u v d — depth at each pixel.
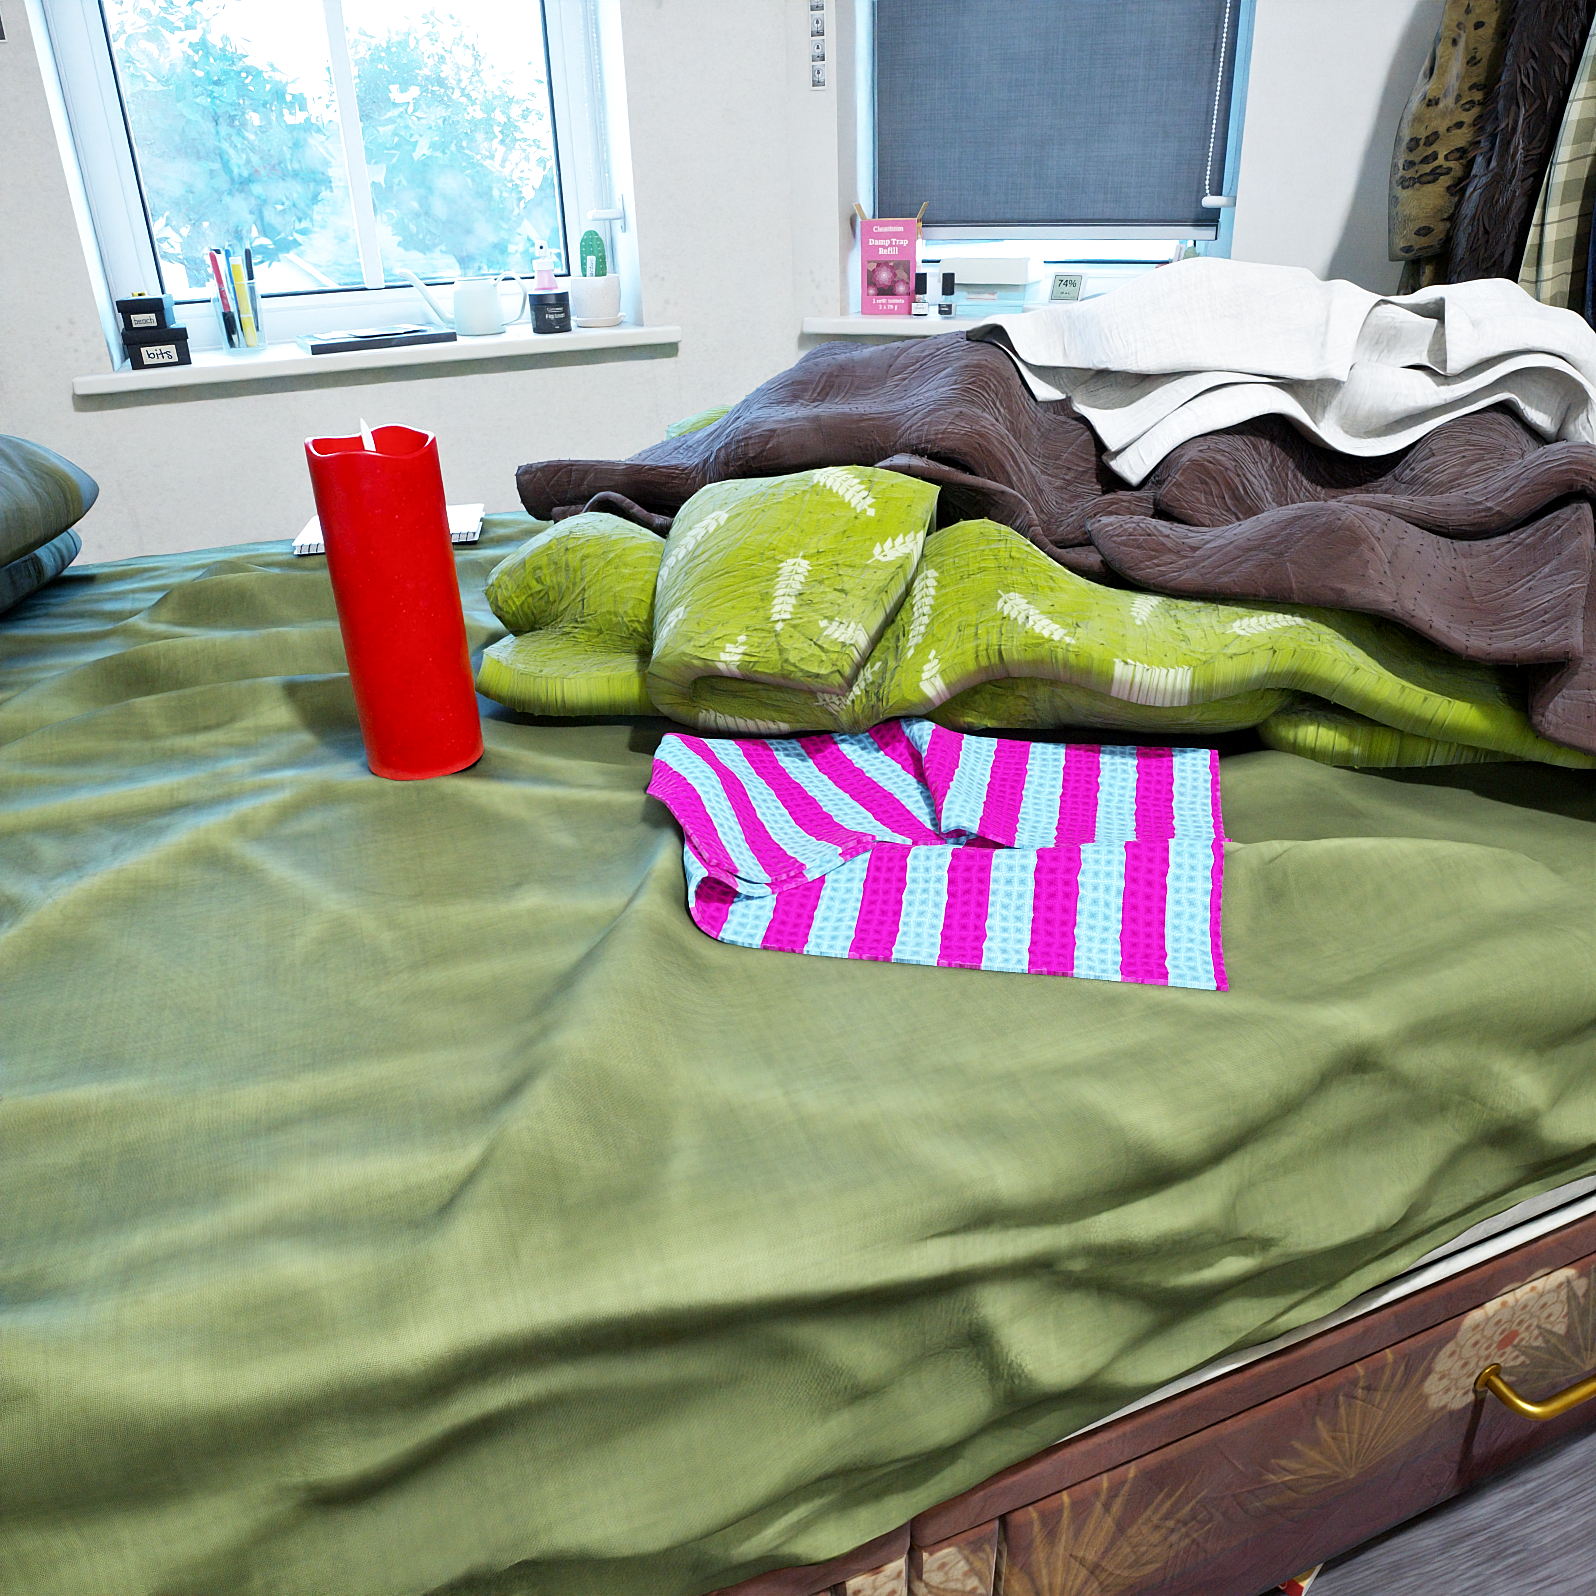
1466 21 1.250
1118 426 0.949
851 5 1.807
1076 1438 0.619
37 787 0.801
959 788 0.708
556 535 0.900
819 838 0.686
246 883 0.682
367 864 0.700
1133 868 0.617
